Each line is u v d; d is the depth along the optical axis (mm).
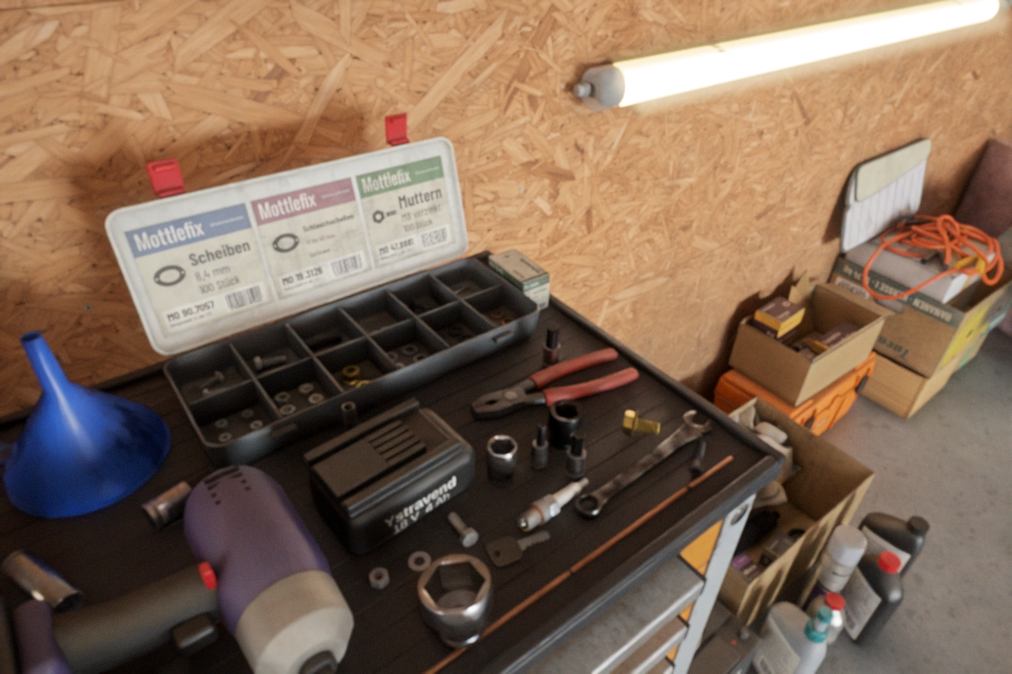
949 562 1642
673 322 1625
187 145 729
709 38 1184
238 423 605
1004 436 2013
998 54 2080
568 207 1173
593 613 476
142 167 712
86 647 387
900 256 1930
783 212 1700
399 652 442
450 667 436
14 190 651
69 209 688
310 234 685
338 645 405
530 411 635
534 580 490
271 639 383
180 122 713
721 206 1495
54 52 617
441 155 754
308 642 387
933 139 2094
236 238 642
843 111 1631
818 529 1440
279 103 769
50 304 722
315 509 534
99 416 532
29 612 392
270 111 767
